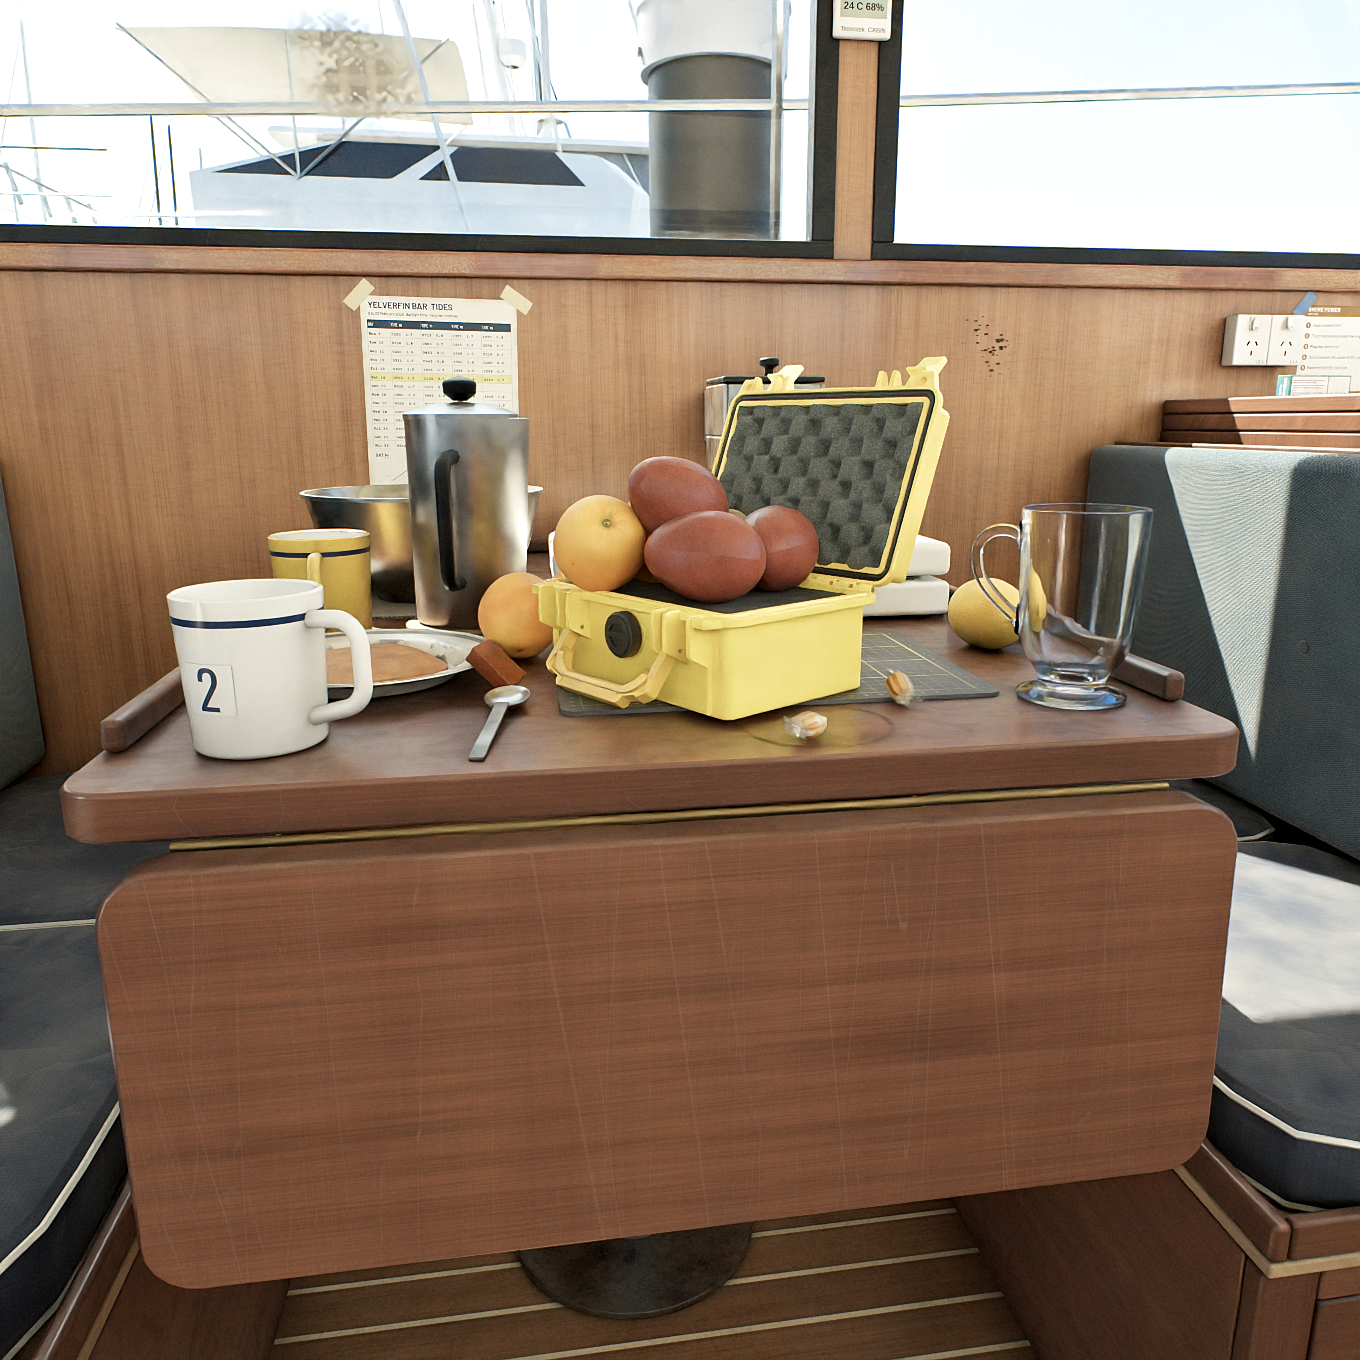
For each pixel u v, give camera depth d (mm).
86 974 931
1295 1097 756
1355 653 1105
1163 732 624
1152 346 1603
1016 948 593
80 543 1431
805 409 798
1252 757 1271
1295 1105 747
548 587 739
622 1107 574
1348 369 1661
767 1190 600
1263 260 1593
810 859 561
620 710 667
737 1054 579
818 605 659
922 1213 1232
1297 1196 737
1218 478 1311
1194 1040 625
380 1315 1094
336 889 524
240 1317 952
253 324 1400
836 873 566
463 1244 576
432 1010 545
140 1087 529
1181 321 1600
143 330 1381
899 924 578
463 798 556
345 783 546
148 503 1432
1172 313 1595
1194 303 1597
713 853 552
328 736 623
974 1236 1185
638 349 1485
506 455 880
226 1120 540
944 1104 607
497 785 558
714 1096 582
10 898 1080
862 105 1454
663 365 1496
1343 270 1607
